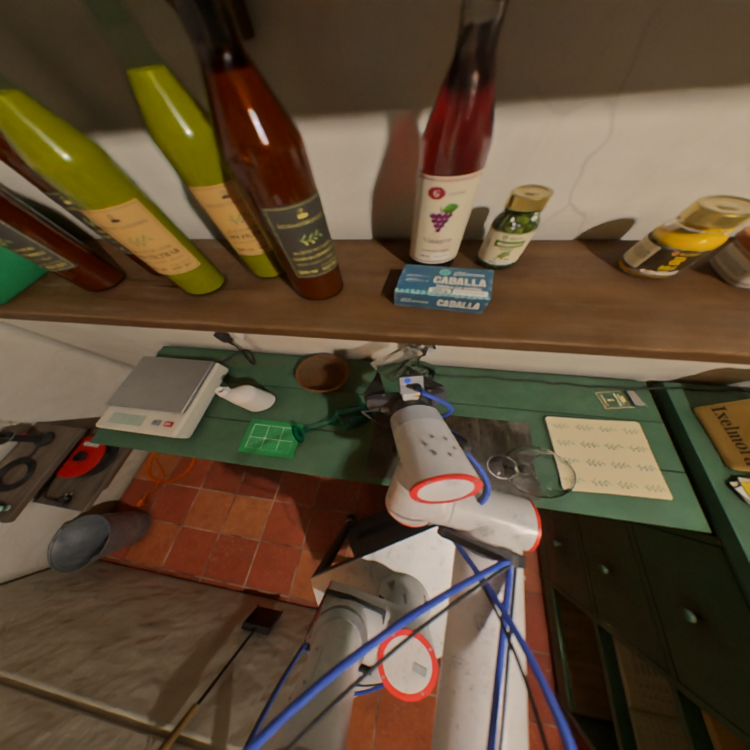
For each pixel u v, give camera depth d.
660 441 0.644
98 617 0.942
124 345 1.067
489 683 0.211
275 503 1.408
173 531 1.375
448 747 0.199
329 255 0.251
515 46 0.189
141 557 1.322
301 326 0.289
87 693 0.680
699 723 0.577
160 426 0.706
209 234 0.407
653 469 0.602
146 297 0.341
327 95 0.228
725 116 0.210
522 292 0.289
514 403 0.731
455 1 0.173
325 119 0.245
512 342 0.257
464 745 0.195
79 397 1.236
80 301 0.349
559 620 1.015
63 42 0.216
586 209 0.297
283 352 0.911
